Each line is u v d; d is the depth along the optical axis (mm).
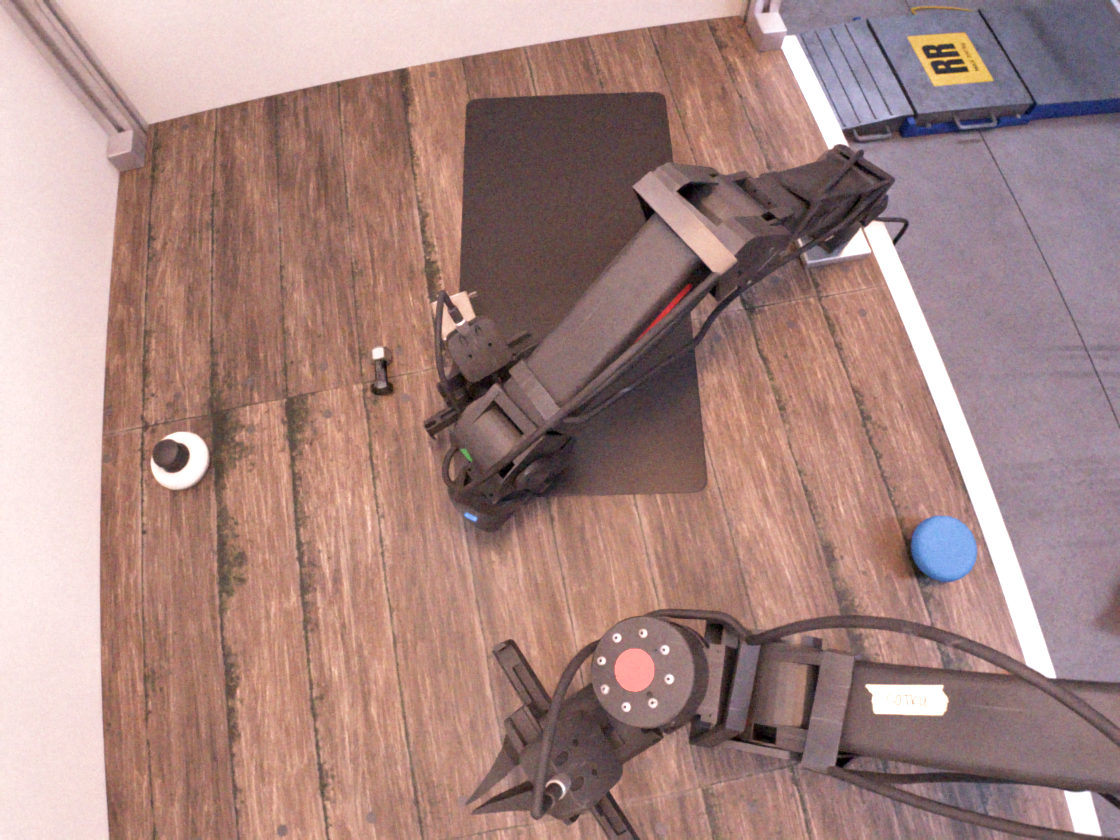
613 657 396
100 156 869
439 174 886
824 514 721
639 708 378
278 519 741
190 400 793
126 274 857
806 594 694
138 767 658
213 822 640
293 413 782
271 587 717
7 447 619
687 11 947
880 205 712
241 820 640
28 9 696
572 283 822
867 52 1879
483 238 848
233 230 871
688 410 764
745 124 897
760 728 442
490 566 717
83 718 645
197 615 709
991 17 1919
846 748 368
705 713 393
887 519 716
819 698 378
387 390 772
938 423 749
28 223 701
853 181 661
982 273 1699
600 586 706
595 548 719
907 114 1794
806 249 619
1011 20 1914
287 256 854
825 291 809
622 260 499
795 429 754
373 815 639
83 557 704
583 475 744
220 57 869
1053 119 1868
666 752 650
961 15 1923
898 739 350
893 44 1883
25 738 561
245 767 657
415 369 795
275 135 922
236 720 672
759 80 923
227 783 652
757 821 625
